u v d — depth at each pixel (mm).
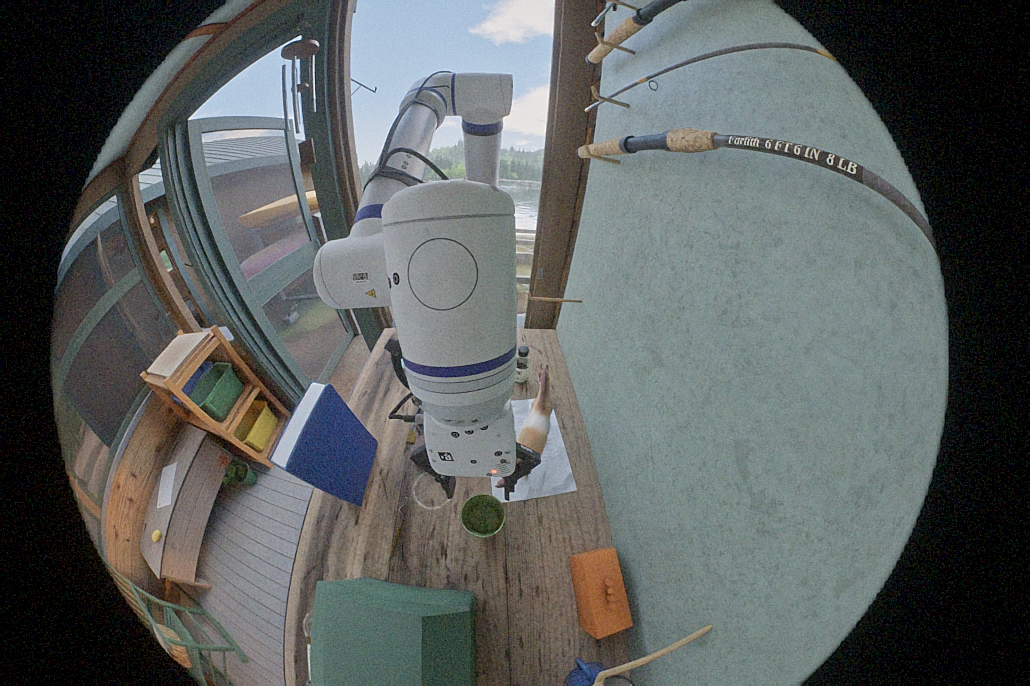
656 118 177
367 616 121
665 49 93
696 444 185
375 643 100
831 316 57
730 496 128
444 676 89
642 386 296
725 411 154
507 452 222
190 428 670
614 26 133
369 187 248
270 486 940
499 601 243
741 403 137
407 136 270
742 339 139
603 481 382
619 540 289
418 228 112
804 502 58
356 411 497
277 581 547
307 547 256
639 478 276
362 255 220
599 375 437
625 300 340
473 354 147
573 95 353
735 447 137
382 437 455
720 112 90
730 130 92
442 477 255
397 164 257
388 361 630
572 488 393
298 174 982
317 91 258
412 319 138
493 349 154
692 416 197
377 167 241
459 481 400
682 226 197
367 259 221
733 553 101
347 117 363
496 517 312
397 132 268
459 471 236
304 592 191
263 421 1074
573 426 500
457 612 154
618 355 366
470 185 107
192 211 368
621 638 175
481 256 125
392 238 120
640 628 160
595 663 143
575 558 267
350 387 1615
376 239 226
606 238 385
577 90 341
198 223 424
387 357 642
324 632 92
